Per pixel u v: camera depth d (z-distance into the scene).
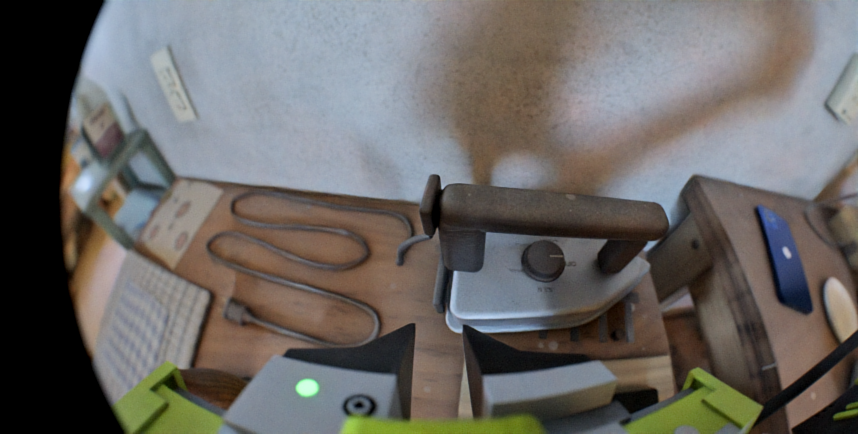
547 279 0.202
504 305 0.186
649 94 0.207
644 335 0.235
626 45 0.174
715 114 0.216
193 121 0.173
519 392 0.055
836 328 0.131
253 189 0.268
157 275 0.118
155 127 0.150
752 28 0.142
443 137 0.242
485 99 0.214
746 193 0.276
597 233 0.157
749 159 0.260
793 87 0.174
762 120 0.214
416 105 0.214
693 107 0.213
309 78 0.178
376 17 0.150
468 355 0.091
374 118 0.220
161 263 0.137
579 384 0.059
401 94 0.204
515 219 0.148
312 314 0.192
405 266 0.251
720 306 0.242
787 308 0.160
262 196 0.265
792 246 0.210
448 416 0.164
